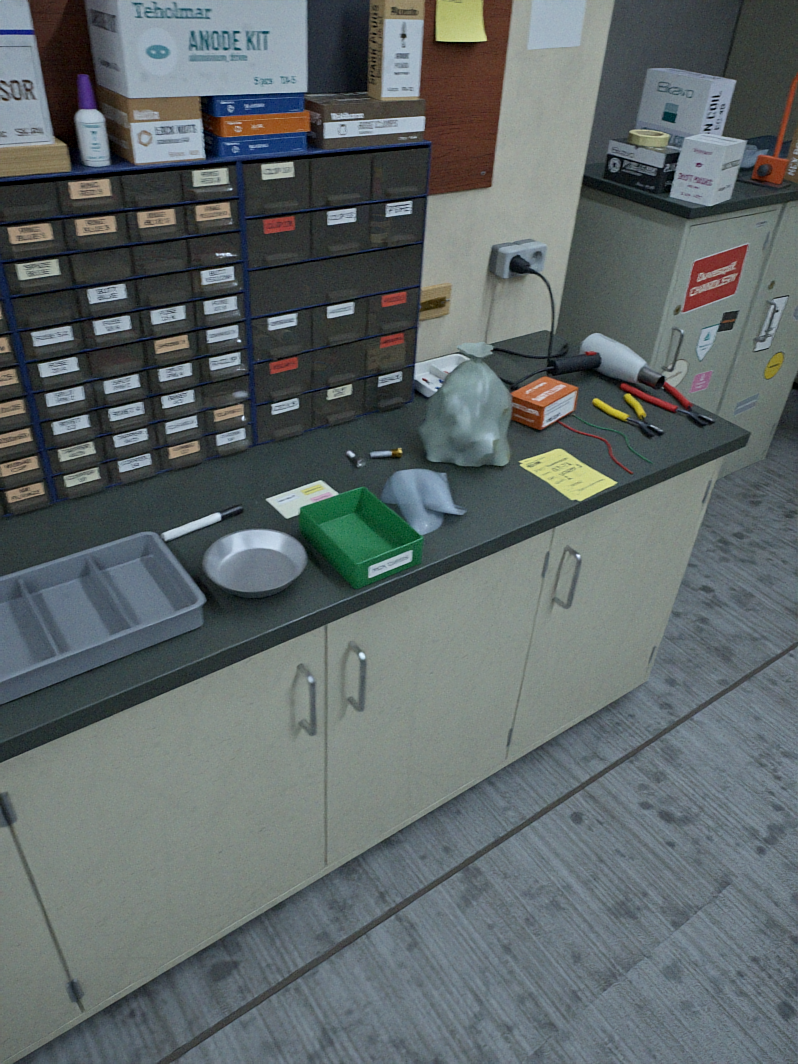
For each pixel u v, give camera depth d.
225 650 1.093
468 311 1.887
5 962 1.204
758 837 1.854
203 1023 1.476
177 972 1.545
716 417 1.726
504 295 1.929
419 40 1.311
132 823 1.211
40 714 0.986
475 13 1.493
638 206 2.308
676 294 2.341
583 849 1.805
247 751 1.285
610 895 1.720
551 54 1.654
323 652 1.269
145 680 1.039
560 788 1.933
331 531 1.315
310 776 1.429
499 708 1.721
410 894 1.697
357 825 1.620
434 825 1.833
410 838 1.803
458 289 1.834
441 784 1.745
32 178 1.078
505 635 1.576
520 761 1.990
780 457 3.291
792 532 2.860
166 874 1.327
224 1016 1.487
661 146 2.277
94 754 1.091
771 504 3.001
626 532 1.649
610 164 2.350
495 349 1.943
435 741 1.631
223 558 1.220
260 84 1.198
